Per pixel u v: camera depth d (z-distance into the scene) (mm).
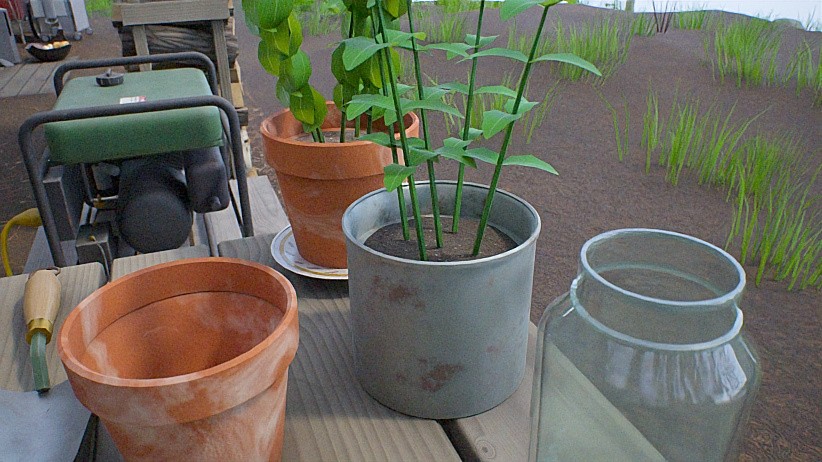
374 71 512
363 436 407
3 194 2886
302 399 440
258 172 3110
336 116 623
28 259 1746
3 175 3111
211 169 1568
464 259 421
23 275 600
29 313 491
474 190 475
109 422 316
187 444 315
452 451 395
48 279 538
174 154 1786
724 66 4293
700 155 3180
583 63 342
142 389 286
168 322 393
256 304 392
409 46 387
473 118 3592
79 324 341
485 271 374
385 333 402
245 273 391
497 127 345
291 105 509
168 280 390
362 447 399
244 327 399
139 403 290
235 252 638
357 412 427
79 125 1394
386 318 397
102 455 394
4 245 1509
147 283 383
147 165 1725
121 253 1774
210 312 400
